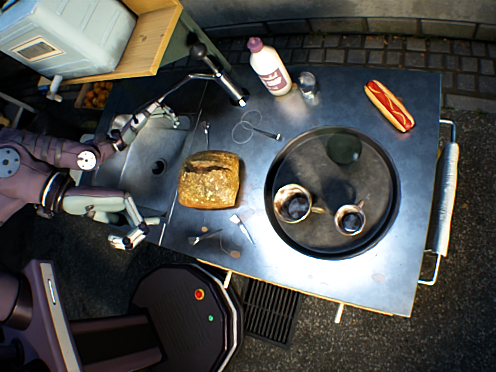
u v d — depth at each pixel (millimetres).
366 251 601
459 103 1289
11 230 2649
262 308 1459
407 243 570
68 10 502
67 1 493
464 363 1018
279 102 773
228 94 780
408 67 1446
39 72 717
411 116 602
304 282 638
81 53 576
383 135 643
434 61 1386
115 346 1125
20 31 504
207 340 1261
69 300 2039
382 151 617
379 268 582
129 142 824
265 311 1452
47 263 785
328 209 652
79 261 2079
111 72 653
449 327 1090
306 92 748
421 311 1159
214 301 1296
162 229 826
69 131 1948
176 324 1344
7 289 668
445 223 620
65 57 605
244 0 1585
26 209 2589
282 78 714
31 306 702
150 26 639
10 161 376
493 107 1211
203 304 1314
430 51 1412
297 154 713
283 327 1391
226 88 748
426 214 567
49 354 640
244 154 777
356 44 1598
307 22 1652
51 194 398
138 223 454
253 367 1393
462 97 1288
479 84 1263
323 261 633
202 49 617
